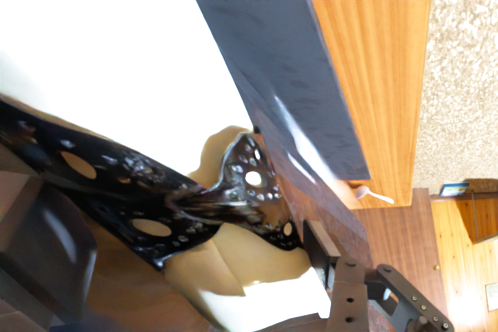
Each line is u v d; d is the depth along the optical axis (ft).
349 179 1.479
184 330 0.289
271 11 0.528
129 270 0.243
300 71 0.686
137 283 0.248
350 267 0.252
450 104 3.079
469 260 7.811
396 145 1.274
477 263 7.968
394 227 5.928
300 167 0.807
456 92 2.880
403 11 0.622
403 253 6.130
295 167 0.763
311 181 0.899
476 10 1.967
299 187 0.763
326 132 0.982
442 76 2.596
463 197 7.309
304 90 0.754
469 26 2.091
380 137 1.173
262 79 0.690
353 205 2.173
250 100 0.561
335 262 0.265
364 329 0.172
